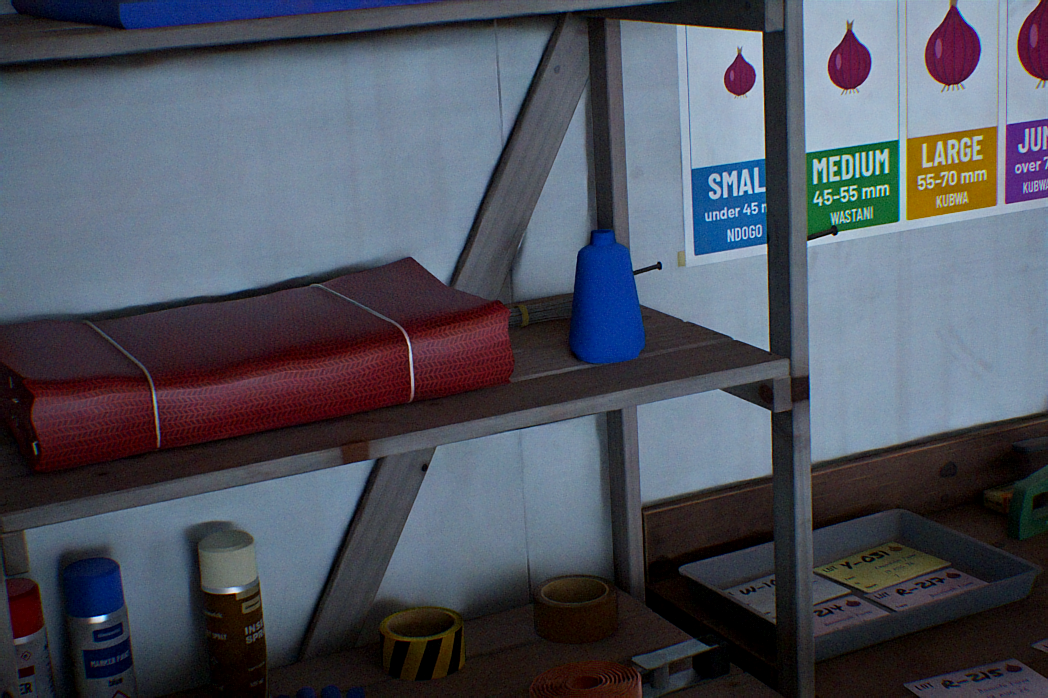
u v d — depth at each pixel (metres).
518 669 2.085
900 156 2.424
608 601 2.147
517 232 2.157
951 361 2.541
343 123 2.060
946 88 2.435
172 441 1.645
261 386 1.665
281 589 2.147
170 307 2.014
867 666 2.060
